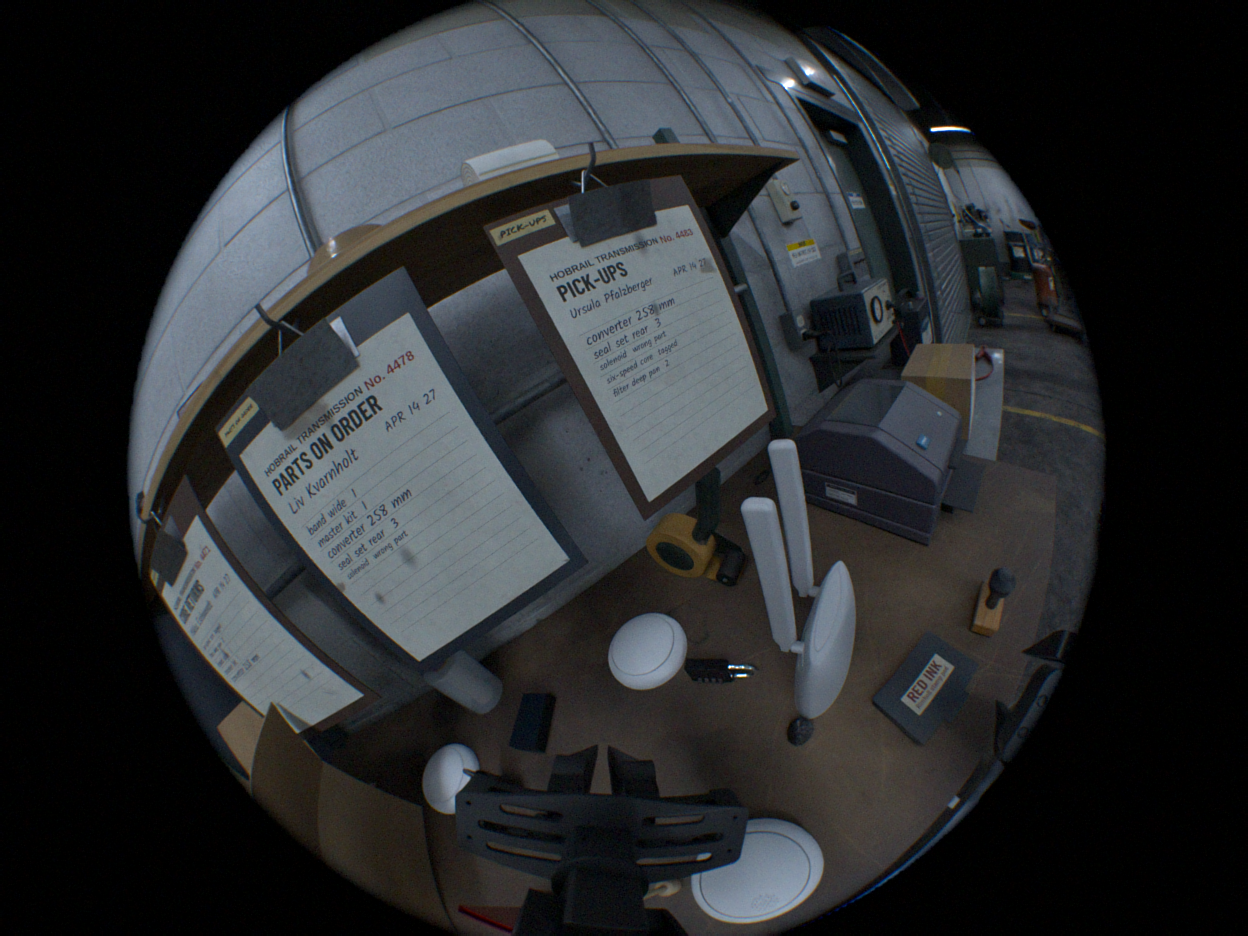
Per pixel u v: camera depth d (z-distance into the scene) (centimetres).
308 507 18.2
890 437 32.4
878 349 62.1
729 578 45.6
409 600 23.3
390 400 19.8
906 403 35.1
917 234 108.4
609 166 23.8
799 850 11.7
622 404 27.9
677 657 38.8
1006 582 15.4
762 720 27.3
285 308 15.1
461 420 22.5
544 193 24.3
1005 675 12.1
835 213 71.9
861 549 38.7
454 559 24.5
